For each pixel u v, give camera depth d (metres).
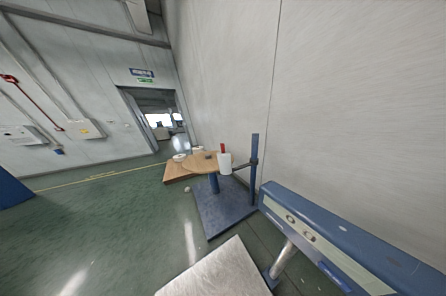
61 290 0.484
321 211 0.173
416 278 0.097
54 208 1.060
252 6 0.464
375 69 0.255
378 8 0.229
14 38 1.448
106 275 0.522
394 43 0.226
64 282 0.510
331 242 0.139
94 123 2.089
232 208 0.821
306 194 0.533
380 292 0.109
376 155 0.297
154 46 2.129
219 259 0.504
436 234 0.255
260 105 0.607
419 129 0.232
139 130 2.570
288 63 0.413
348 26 0.269
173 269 0.522
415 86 0.222
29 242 0.728
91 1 1.612
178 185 1.274
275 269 0.370
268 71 0.497
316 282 0.441
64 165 2.178
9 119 1.670
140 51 2.051
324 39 0.311
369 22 0.243
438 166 0.227
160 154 2.921
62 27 1.582
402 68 0.227
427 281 0.095
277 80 0.473
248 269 0.461
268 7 0.411
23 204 1.175
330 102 0.344
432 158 0.230
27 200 1.247
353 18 0.259
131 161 2.491
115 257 0.594
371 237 0.131
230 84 0.796
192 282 0.438
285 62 0.421
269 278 0.438
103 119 2.189
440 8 0.183
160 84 2.415
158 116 11.952
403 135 0.251
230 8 0.570
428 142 0.228
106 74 1.969
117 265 0.557
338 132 0.351
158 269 0.527
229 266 0.477
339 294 0.406
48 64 1.646
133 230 0.747
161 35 2.115
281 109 0.502
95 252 0.629
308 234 0.167
